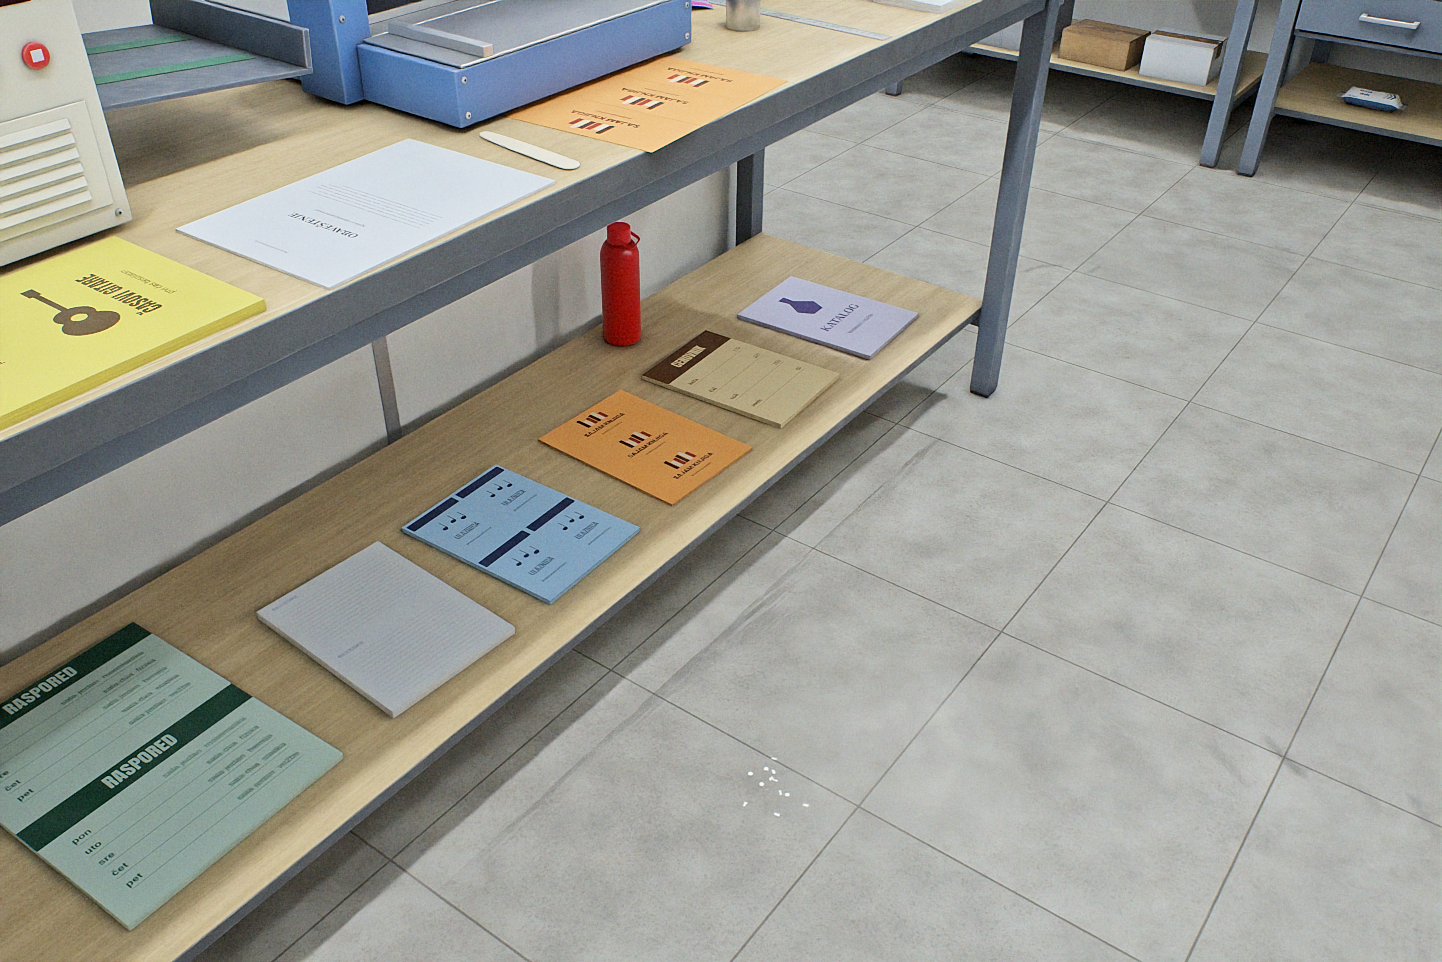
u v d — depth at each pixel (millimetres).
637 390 2247
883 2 1847
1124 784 1762
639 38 1555
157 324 987
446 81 1345
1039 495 2335
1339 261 3191
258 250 1118
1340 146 3881
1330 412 2588
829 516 2275
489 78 1374
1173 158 3782
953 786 1756
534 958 1527
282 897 1595
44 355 945
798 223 3356
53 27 1039
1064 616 2055
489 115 1394
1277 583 2130
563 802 1726
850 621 2040
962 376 2695
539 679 1923
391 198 1219
